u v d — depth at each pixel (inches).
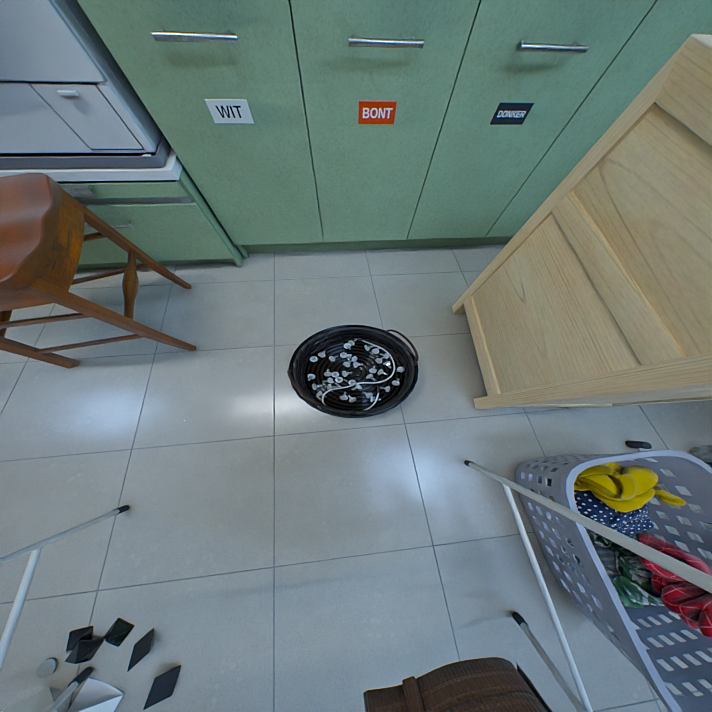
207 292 37.57
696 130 11.22
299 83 20.39
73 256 20.40
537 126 25.11
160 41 17.59
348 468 27.36
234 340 34.03
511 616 22.39
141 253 29.70
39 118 20.82
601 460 20.22
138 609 21.65
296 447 28.13
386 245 42.62
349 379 31.79
